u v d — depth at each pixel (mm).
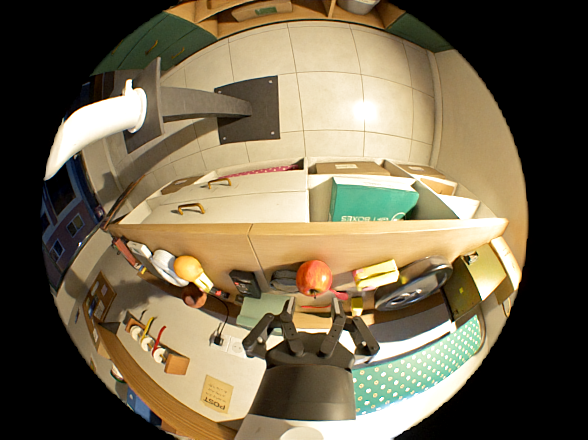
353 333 122
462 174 406
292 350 89
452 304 189
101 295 439
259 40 414
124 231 397
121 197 1023
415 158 776
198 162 1087
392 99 560
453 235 179
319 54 470
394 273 219
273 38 402
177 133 907
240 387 265
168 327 445
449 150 476
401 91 490
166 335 405
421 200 465
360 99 636
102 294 452
